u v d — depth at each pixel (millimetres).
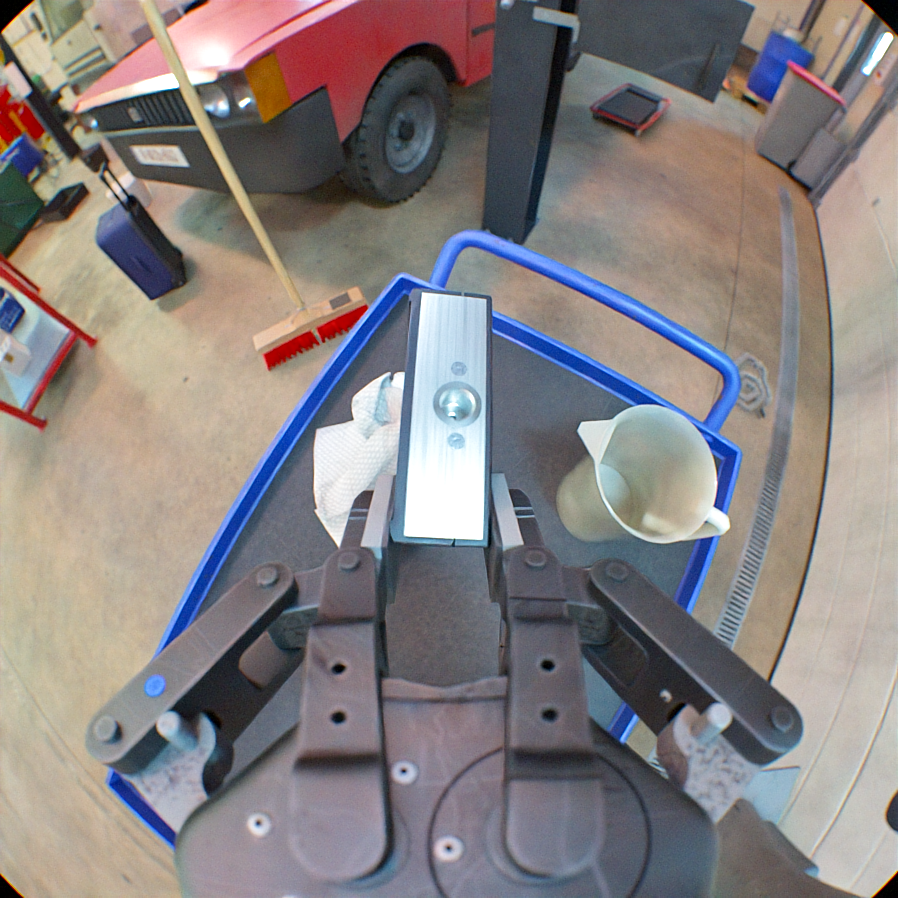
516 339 471
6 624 1119
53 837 733
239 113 827
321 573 87
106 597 1197
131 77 746
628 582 77
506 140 1140
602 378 443
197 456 1367
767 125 1798
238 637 63
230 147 933
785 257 1676
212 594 389
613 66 2485
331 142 1044
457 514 100
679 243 1654
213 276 1641
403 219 1693
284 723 347
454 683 362
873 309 1126
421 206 1720
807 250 1712
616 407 445
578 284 409
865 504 950
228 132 871
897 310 944
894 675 521
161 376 1482
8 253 2025
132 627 1166
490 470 105
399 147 1448
